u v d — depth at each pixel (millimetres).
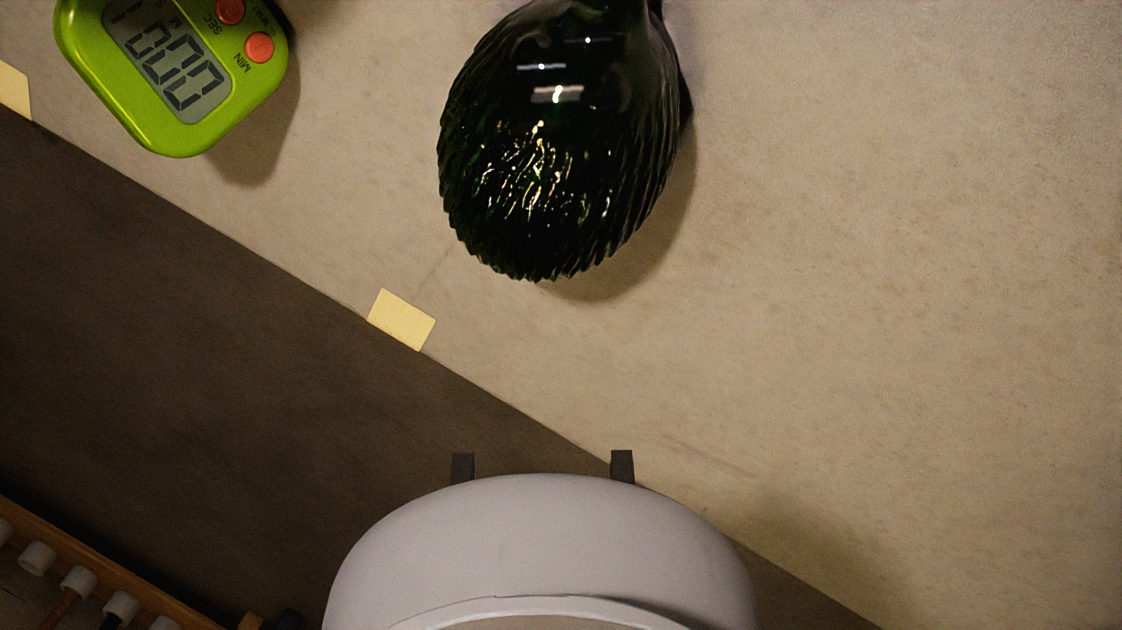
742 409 536
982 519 521
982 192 415
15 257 2403
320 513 2594
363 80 498
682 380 540
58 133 607
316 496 2552
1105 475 476
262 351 2269
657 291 509
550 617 210
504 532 248
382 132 513
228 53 480
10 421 2912
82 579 3141
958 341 462
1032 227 416
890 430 508
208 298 2225
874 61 399
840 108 416
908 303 459
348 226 563
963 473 507
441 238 542
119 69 463
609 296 523
